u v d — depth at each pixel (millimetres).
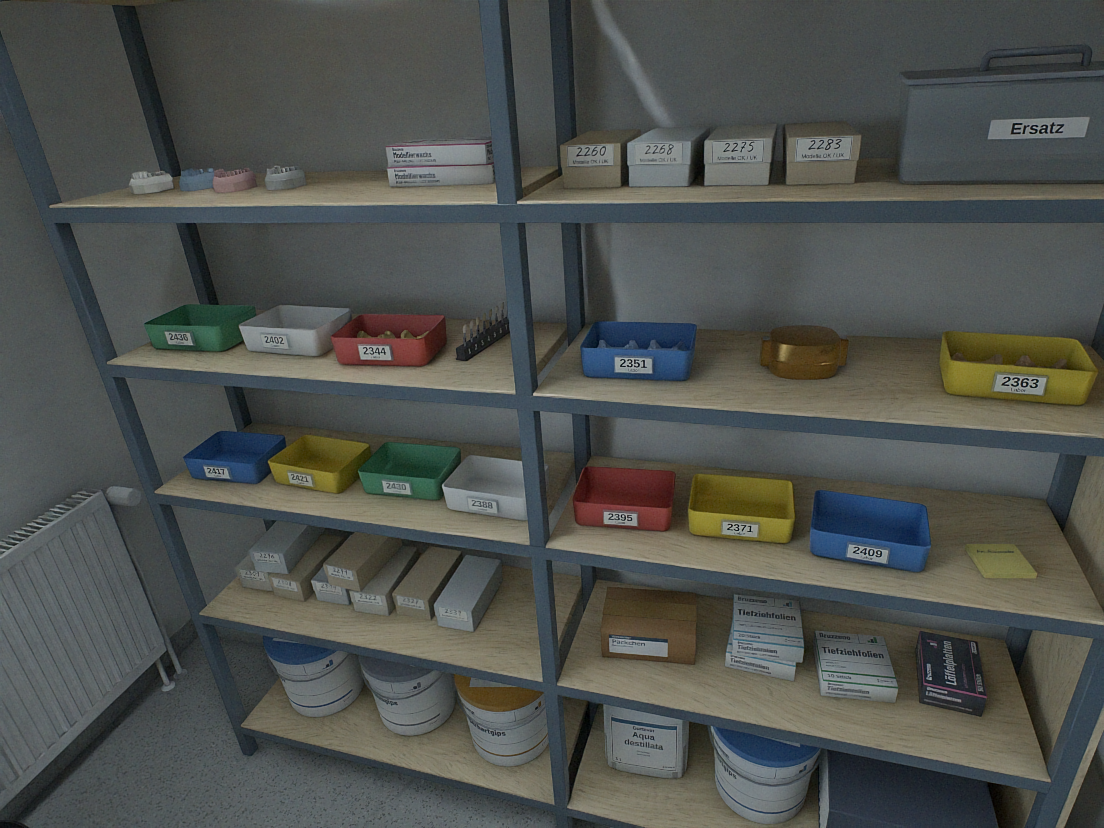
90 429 1931
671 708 1378
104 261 1778
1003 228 1170
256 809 1792
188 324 1554
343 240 1549
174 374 1374
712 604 1618
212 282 1665
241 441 1666
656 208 966
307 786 1841
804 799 1567
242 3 1381
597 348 1163
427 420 1699
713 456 1516
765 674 1426
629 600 1530
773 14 1133
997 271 1201
